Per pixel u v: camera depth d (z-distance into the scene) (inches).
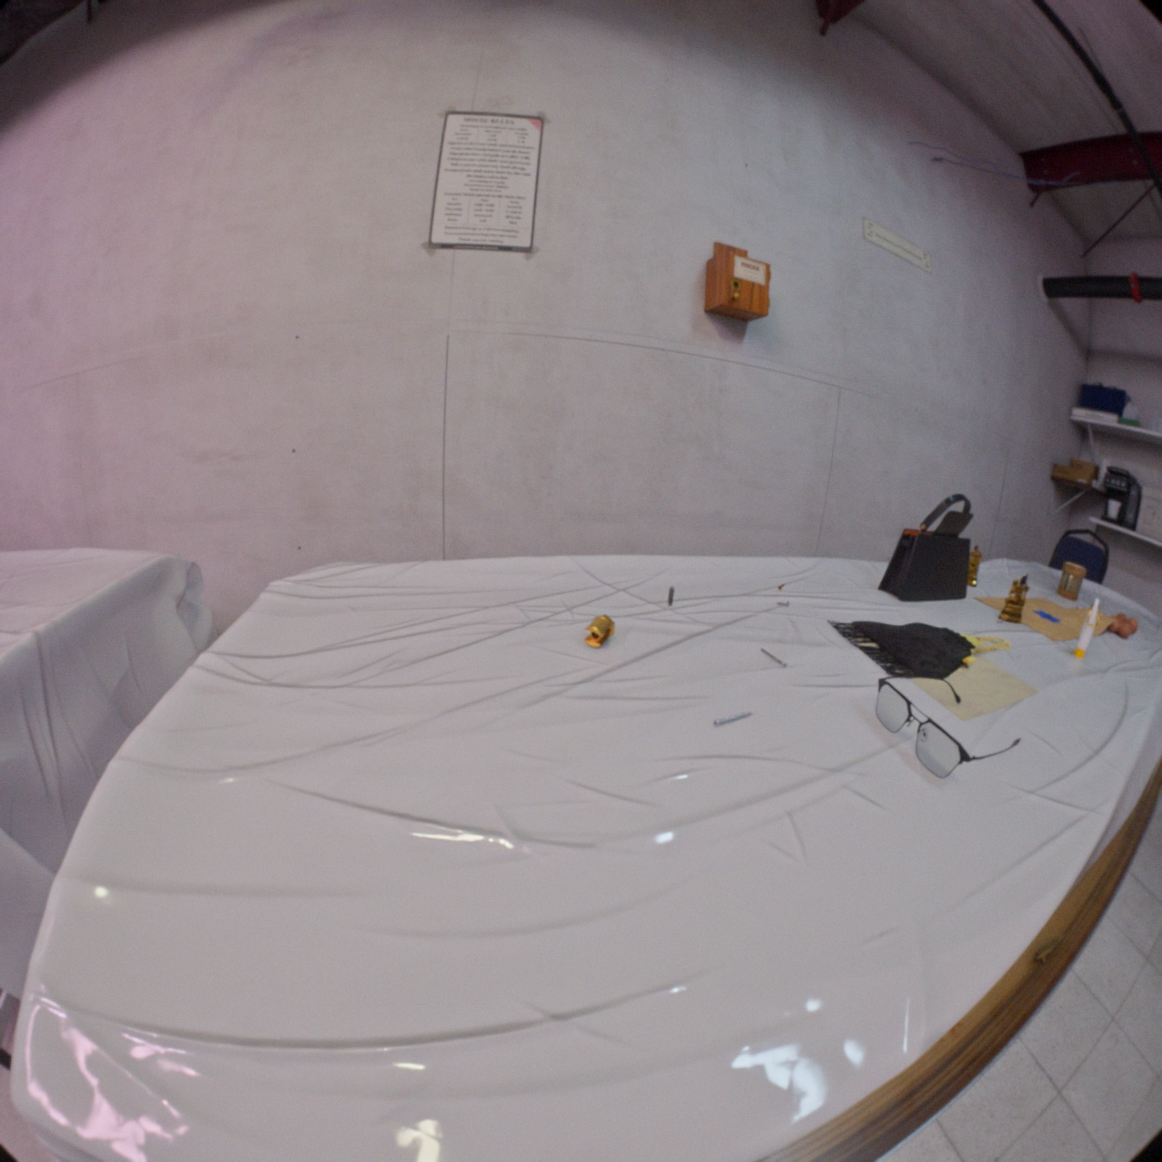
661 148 38.08
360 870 8.96
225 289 34.54
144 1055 2.91
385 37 27.02
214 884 7.29
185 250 31.51
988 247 47.78
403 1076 4.52
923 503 59.93
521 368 44.14
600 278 42.43
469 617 23.40
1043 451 63.96
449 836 10.41
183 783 9.61
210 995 4.85
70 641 17.09
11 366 27.26
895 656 20.93
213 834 8.60
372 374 41.35
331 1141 3.01
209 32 18.90
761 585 31.67
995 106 32.75
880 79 35.58
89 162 21.32
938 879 8.37
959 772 12.38
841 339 49.17
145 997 4.06
